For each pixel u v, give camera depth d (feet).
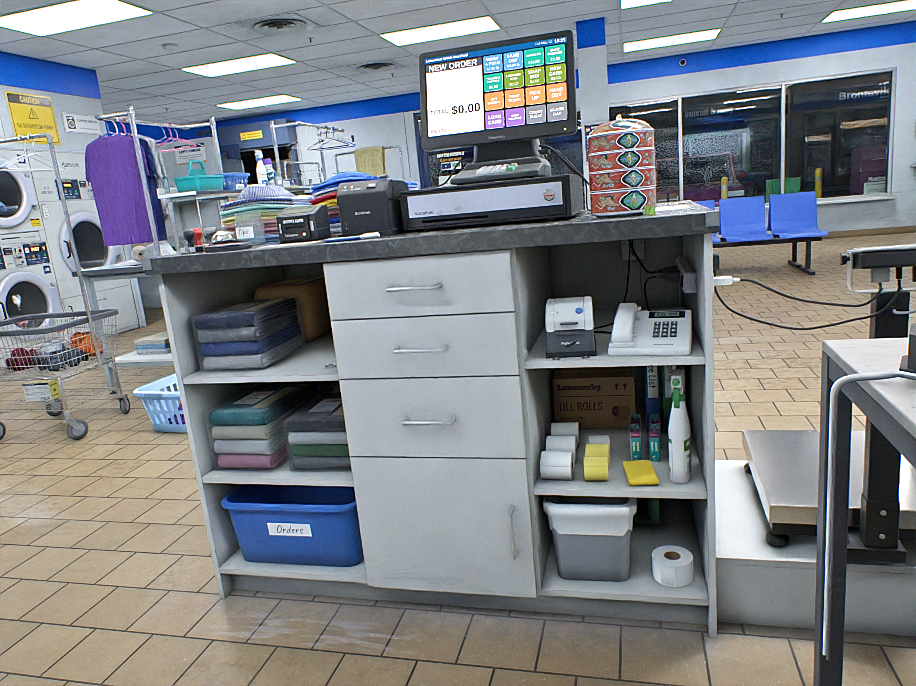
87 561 7.748
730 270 24.982
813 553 5.432
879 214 31.148
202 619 6.403
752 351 13.783
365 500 5.931
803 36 30.173
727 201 23.743
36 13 16.798
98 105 23.562
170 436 11.993
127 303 24.551
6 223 19.795
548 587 5.776
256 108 35.356
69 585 7.259
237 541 6.953
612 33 25.701
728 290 20.932
